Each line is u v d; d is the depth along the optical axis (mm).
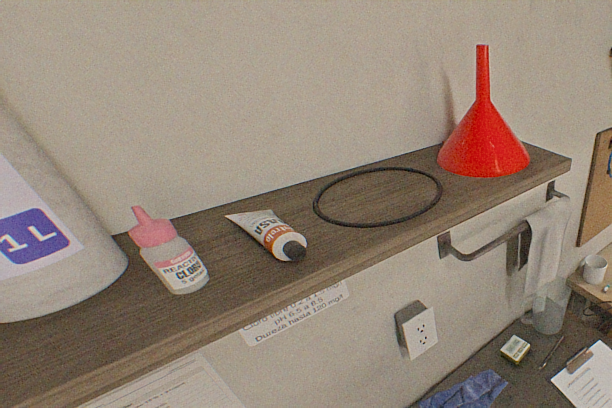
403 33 459
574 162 947
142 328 240
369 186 434
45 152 284
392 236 344
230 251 316
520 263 854
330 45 403
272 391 544
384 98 477
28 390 201
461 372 907
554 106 772
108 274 269
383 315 654
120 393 392
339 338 599
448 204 402
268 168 409
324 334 571
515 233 732
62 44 269
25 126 272
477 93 467
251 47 352
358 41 423
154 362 234
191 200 368
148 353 229
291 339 529
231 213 370
